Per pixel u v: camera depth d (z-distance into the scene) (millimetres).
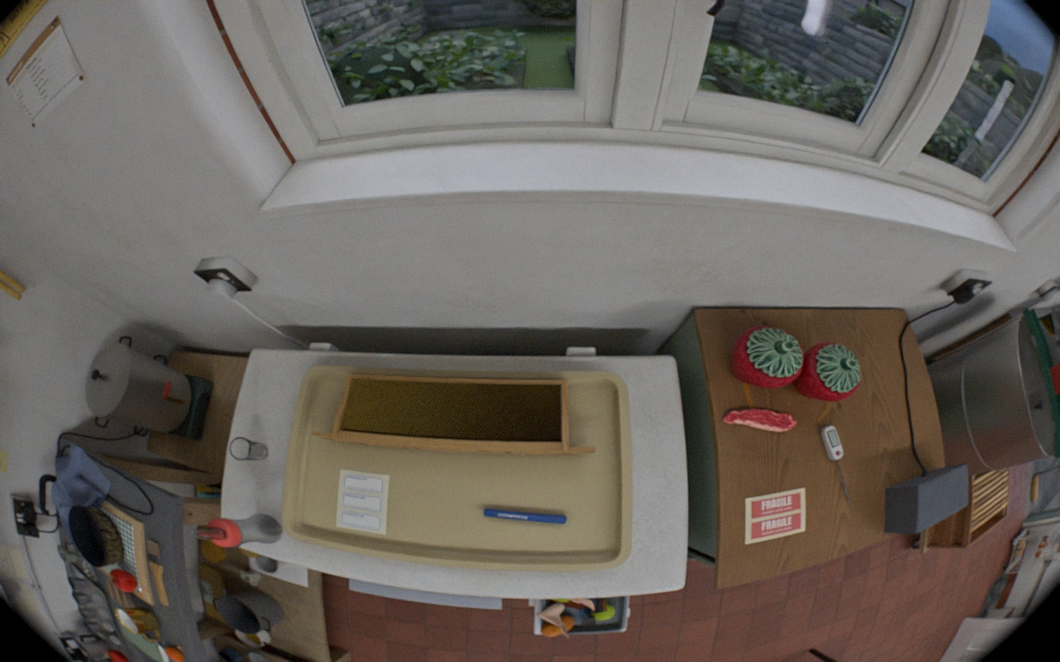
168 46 173
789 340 527
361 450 587
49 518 301
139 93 210
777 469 510
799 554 410
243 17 223
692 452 658
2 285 331
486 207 460
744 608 879
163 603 288
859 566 872
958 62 158
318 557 469
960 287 496
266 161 413
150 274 600
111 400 597
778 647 692
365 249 547
